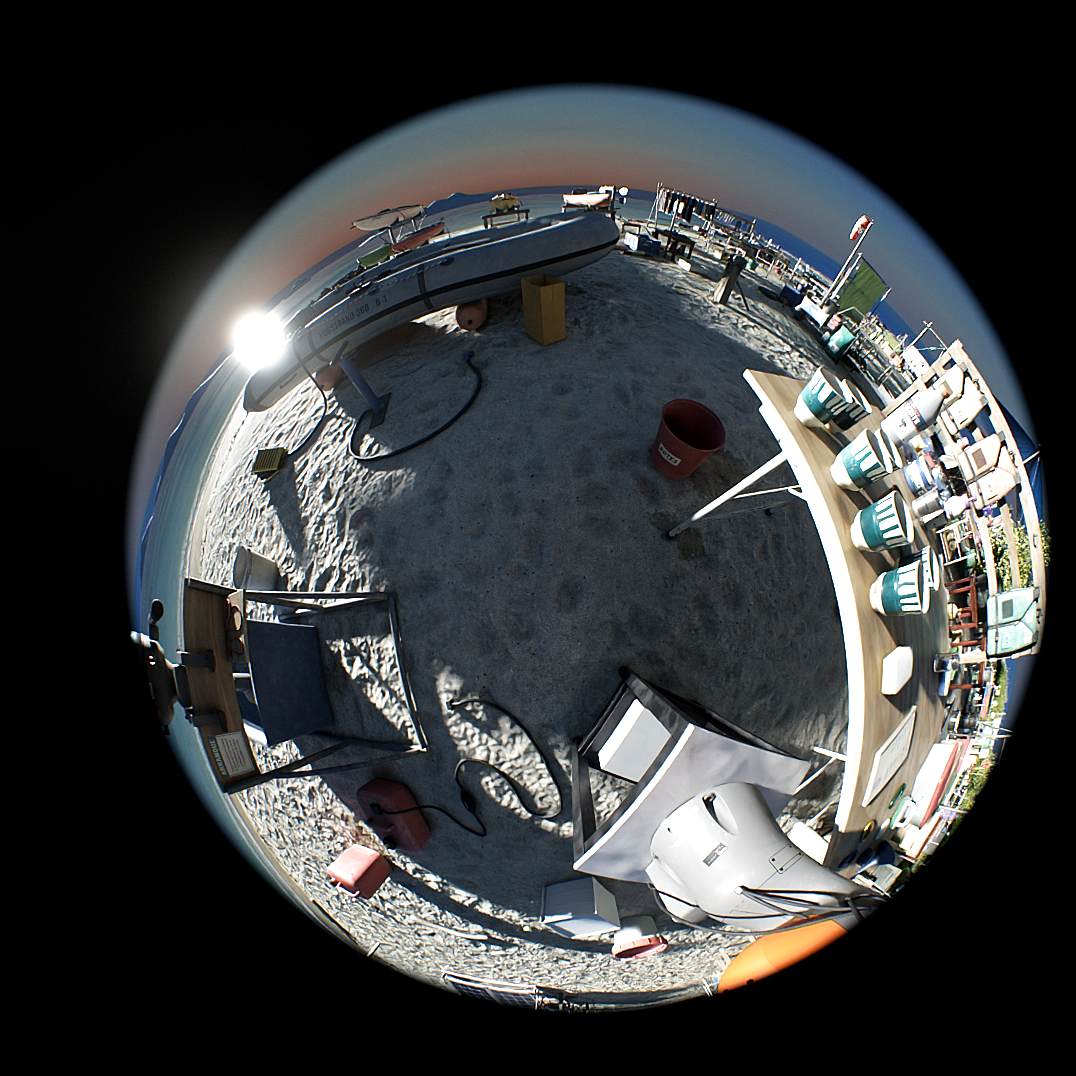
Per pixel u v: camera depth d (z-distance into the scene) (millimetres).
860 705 212
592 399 1251
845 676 920
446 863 538
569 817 719
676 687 906
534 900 494
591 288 1714
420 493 1057
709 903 90
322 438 1134
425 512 1035
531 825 692
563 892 495
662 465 1090
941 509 233
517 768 779
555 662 912
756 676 924
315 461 1083
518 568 997
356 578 929
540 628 943
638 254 2265
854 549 273
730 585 1029
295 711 501
